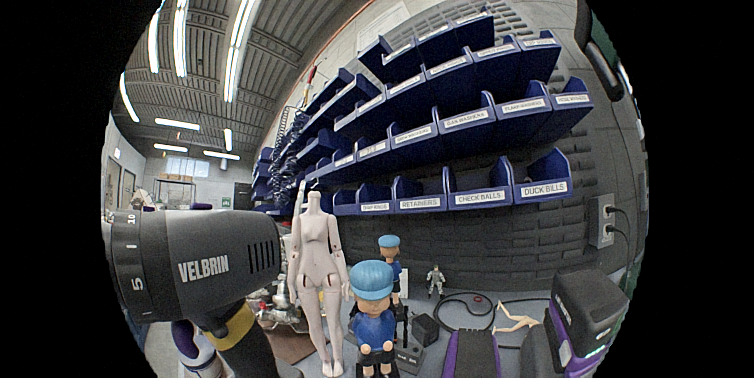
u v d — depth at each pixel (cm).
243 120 293.3
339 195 42.9
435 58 29.0
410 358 14.8
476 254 32.3
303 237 16.0
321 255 16.3
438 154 33.1
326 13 117.4
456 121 21.0
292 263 15.6
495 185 25.3
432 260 40.2
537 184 12.8
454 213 37.3
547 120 13.0
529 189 13.7
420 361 14.9
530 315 14.8
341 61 85.9
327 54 105.8
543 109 11.5
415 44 27.7
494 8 22.4
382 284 11.7
